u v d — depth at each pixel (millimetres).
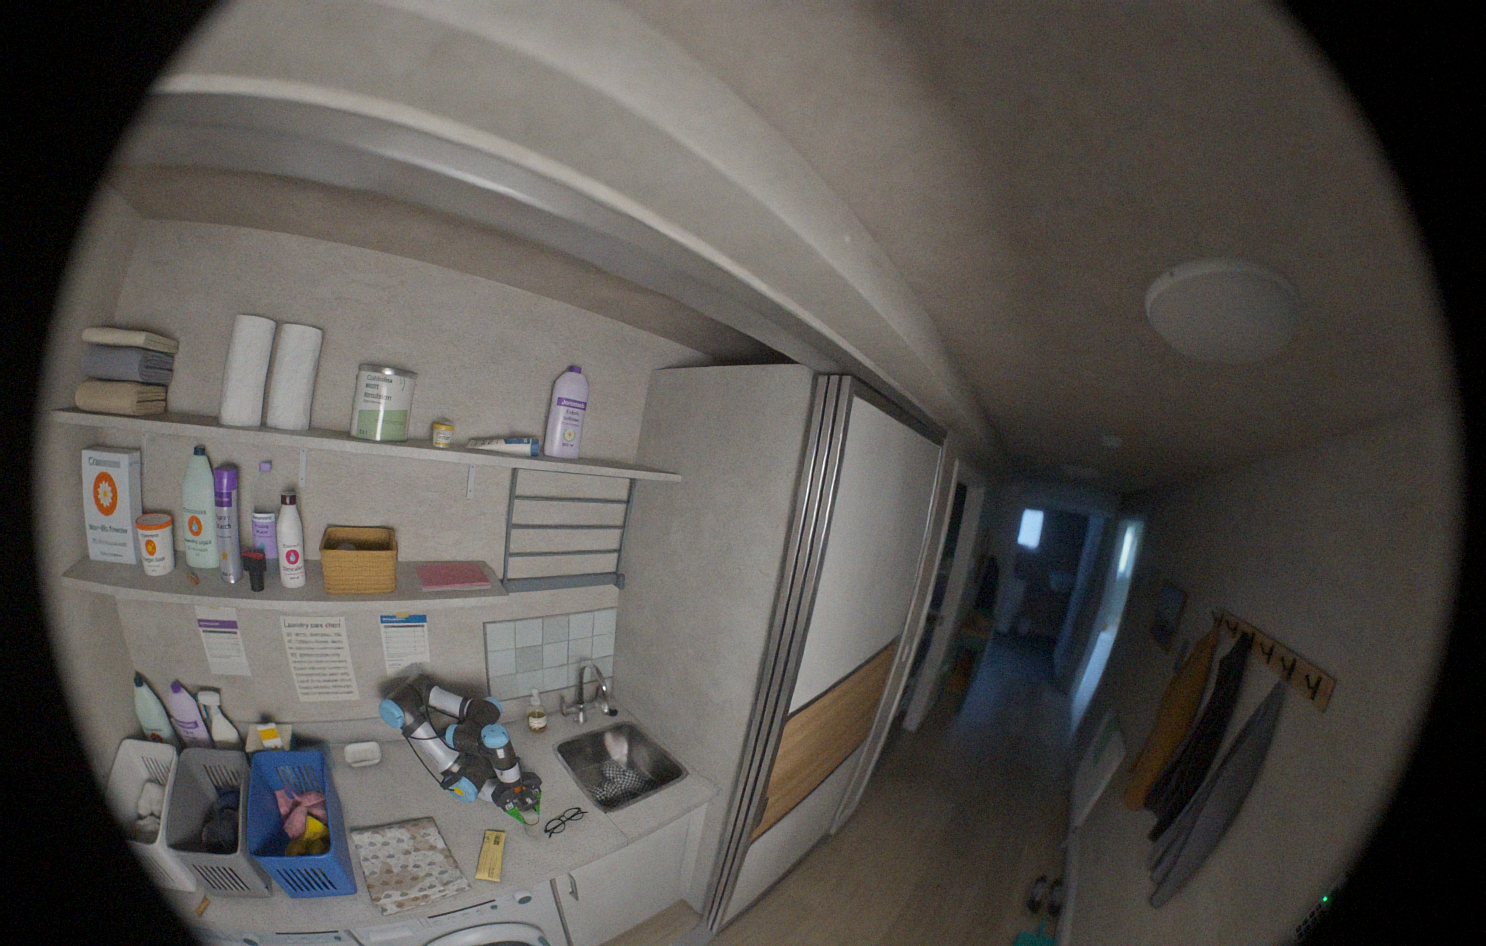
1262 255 159
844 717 1267
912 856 1454
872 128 317
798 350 741
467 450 794
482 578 868
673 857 992
